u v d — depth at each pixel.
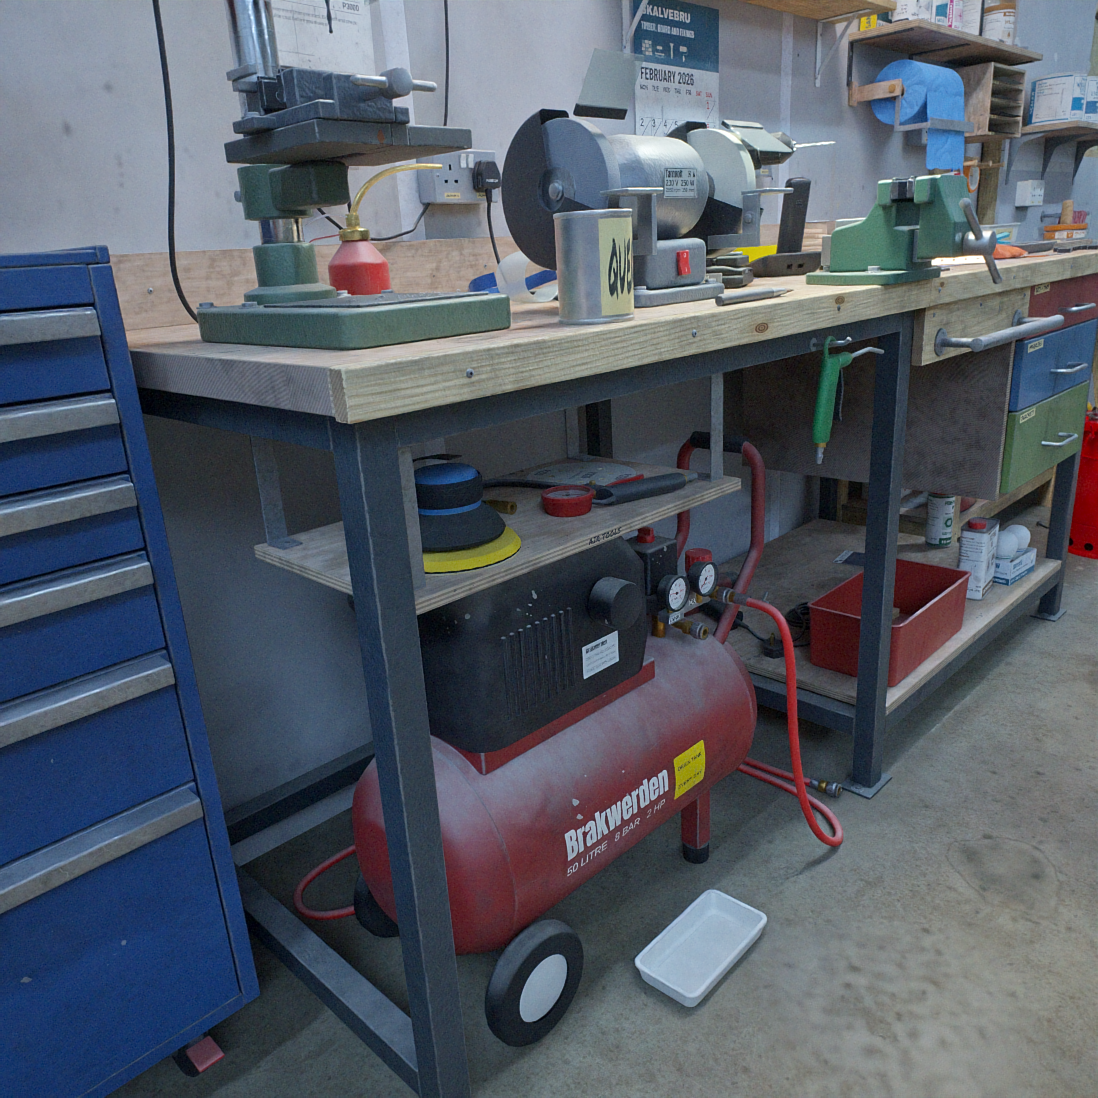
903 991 1.210
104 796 0.917
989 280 1.482
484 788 1.100
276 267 0.953
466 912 1.077
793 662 1.330
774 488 2.575
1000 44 2.646
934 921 1.329
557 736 1.195
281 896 1.466
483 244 1.642
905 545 2.432
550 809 1.134
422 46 1.499
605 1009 1.211
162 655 0.932
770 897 1.397
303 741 1.590
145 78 1.209
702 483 1.157
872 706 1.592
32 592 0.807
